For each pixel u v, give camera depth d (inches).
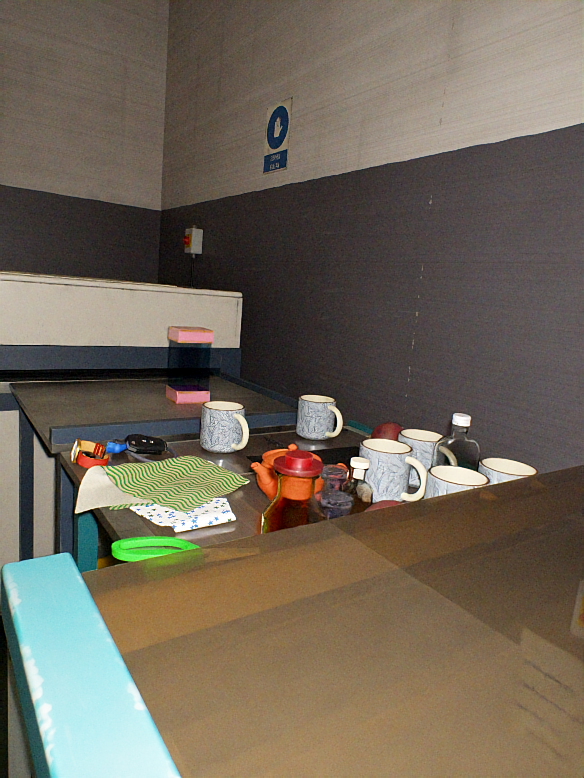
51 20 112.35
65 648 10.87
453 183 59.27
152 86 126.04
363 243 71.69
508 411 54.40
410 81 64.05
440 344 61.39
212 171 108.40
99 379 69.41
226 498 33.23
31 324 63.48
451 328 60.04
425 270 62.93
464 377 58.76
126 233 129.14
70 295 65.28
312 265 81.27
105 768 8.30
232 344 79.07
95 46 117.83
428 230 62.39
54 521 69.45
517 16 52.40
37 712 9.33
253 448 44.26
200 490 33.15
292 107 84.49
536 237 51.40
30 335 63.65
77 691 9.78
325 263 78.62
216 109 106.18
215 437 41.50
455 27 58.48
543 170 50.64
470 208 57.52
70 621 11.72
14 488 65.94
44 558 14.18
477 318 57.16
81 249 124.19
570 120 48.41
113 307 68.43
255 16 92.98
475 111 56.66
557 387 50.09
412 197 64.29
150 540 26.52
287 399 64.18
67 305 65.31
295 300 85.27
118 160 124.97
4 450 64.47
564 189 49.03
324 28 77.31
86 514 39.09
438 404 61.87
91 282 66.38
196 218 115.37
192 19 114.29
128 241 129.76
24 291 62.40
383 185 68.28
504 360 54.62
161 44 125.37
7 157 112.65
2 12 107.47
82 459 35.79
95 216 124.51
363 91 70.88
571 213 48.56
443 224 60.56
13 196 114.60
